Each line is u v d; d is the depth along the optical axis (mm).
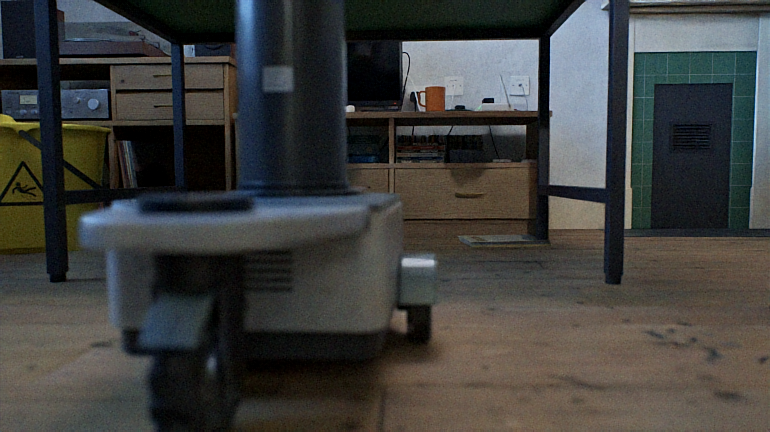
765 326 958
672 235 2370
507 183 2291
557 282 1363
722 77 2630
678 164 2669
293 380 714
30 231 1927
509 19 1933
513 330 941
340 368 758
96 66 2355
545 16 1899
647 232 2500
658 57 2633
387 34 2063
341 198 739
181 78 2110
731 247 2007
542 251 1926
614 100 1303
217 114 2310
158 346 476
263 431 572
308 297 630
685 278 1406
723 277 1417
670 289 1273
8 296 1231
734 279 1390
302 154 805
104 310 1098
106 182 2412
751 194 2654
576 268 1566
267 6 790
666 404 636
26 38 2367
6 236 1898
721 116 2647
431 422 592
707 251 1906
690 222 2686
